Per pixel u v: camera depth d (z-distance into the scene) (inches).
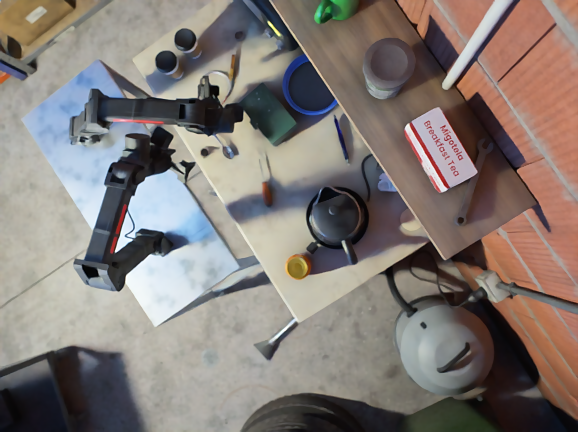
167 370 95.83
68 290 99.24
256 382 93.31
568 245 36.70
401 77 34.57
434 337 72.32
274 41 59.28
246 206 59.13
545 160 32.02
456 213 37.74
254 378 93.39
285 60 59.02
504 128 34.80
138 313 97.02
